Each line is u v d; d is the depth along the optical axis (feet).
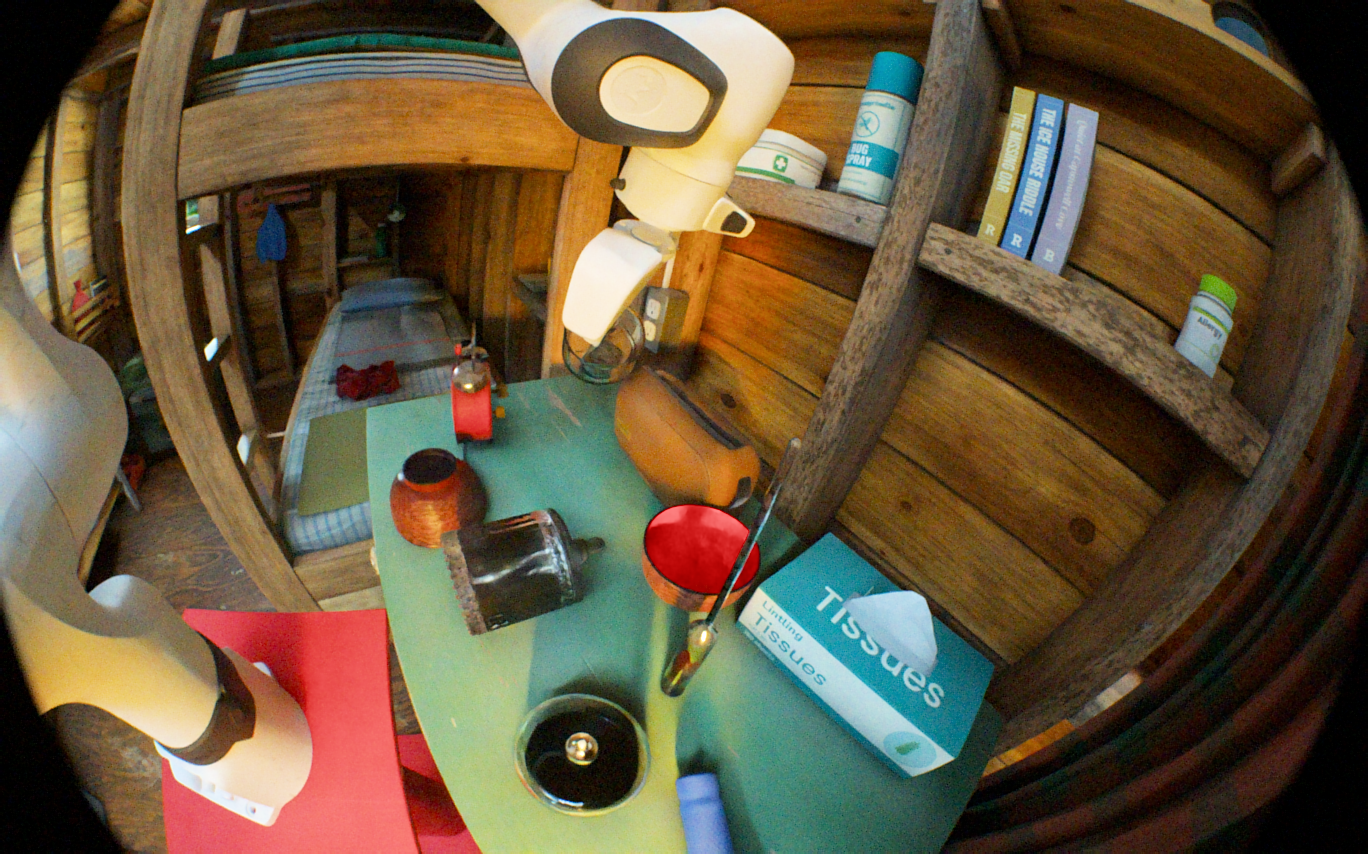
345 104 0.975
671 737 0.818
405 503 1.059
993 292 0.869
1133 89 0.426
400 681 2.600
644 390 1.570
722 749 0.807
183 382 0.957
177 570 1.938
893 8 0.867
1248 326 0.354
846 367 1.303
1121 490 0.887
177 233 0.645
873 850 0.545
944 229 0.932
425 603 0.951
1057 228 0.702
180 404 0.973
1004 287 0.840
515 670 0.877
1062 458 1.087
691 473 1.322
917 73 0.902
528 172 2.919
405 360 4.144
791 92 1.612
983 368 1.311
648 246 1.039
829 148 1.573
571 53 0.499
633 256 0.972
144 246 0.502
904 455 1.672
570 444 1.778
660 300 2.054
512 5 0.526
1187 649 0.350
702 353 2.585
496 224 4.630
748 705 0.931
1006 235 0.832
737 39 0.579
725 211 1.023
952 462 1.475
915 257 1.032
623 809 0.628
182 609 1.682
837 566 1.151
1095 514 0.980
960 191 1.017
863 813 0.647
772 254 2.005
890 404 1.580
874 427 1.594
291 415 3.124
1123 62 0.355
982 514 1.387
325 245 4.888
